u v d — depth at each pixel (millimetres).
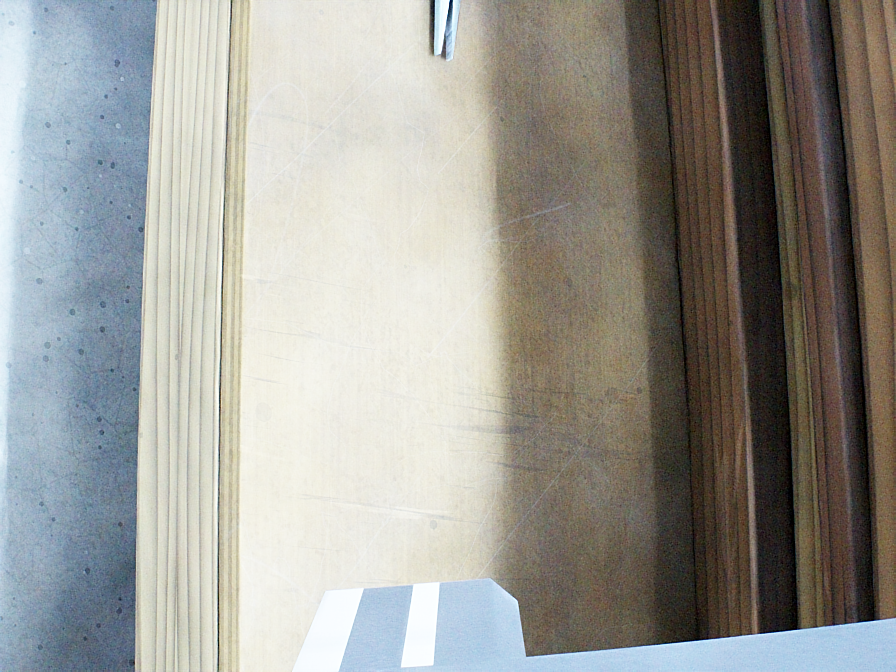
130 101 1037
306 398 588
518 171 690
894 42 684
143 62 1049
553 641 650
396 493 609
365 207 626
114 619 955
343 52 634
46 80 995
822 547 659
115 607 957
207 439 583
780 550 704
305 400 588
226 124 609
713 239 735
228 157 601
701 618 709
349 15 640
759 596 688
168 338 617
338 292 608
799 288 732
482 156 676
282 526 570
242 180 591
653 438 716
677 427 729
